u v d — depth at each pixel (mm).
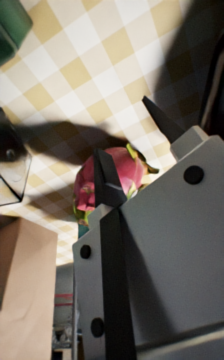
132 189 245
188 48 204
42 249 391
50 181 325
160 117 105
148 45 199
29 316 313
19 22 150
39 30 183
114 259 73
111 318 62
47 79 213
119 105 241
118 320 60
